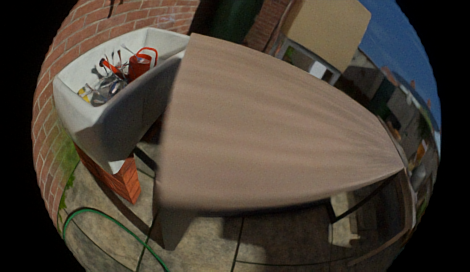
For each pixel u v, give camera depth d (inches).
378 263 23.43
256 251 29.02
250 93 10.19
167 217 6.13
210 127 6.89
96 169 22.18
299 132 9.24
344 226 40.29
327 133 10.75
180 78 8.64
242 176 5.78
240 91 9.91
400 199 39.77
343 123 13.92
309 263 28.39
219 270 23.36
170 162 5.08
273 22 83.86
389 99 141.06
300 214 39.87
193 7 50.56
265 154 6.97
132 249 19.37
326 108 14.40
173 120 6.38
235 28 64.24
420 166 22.29
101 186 24.95
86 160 21.80
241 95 9.61
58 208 11.28
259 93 10.66
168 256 22.05
